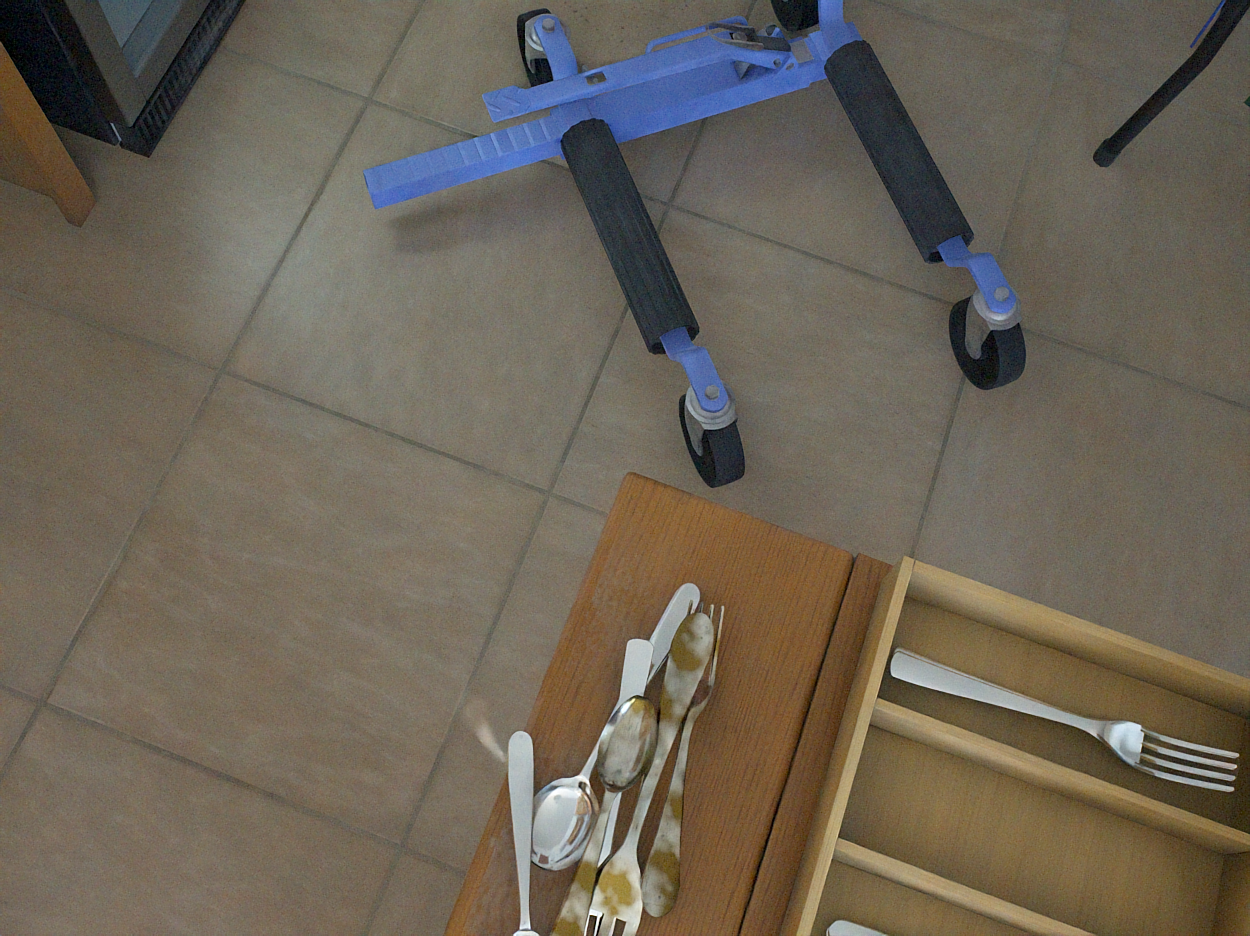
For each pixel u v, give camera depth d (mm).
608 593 742
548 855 681
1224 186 1781
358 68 1777
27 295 1621
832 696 727
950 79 1824
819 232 1718
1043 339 1676
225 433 1566
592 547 1538
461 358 1621
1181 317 1700
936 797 704
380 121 1746
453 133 1745
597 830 659
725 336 1653
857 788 703
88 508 1522
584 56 1805
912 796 703
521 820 678
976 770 710
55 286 1628
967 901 654
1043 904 686
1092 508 1591
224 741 1431
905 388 1639
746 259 1697
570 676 723
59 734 1424
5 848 1377
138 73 1594
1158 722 726
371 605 1497
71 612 1475
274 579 1502
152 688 1448
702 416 1462
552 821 691
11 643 1458
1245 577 1568
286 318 1629
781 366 1641
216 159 1710
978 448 1613
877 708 680
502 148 1636
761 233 1713
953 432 1620
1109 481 1606
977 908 664
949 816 700
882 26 1853
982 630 740
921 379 1645
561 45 1630
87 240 1654
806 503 1573
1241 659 1529
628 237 1557
